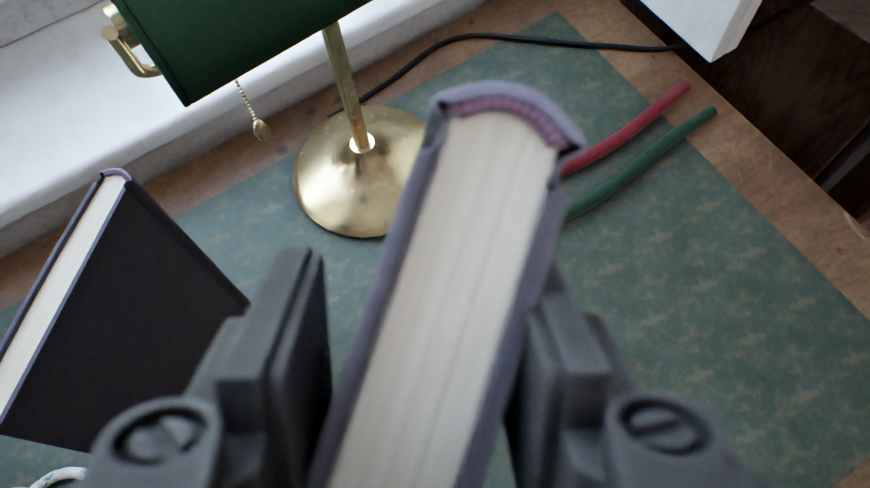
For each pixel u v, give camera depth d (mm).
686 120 631
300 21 328
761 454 504
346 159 610
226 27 305
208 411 67
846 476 495
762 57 695
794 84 682
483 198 88
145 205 395
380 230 601
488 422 86
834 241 580
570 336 76
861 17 600
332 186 615
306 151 639
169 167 683
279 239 615
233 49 315
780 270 570
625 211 605
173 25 294
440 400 89
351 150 596
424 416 89
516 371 86
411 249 88
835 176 784
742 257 577
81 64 635
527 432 84
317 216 611
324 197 613
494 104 84
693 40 574
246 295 591
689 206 603
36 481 523
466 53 702
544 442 75
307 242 611
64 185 585
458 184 87
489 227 88
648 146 634
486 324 89
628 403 69
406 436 89
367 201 606
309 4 323
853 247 576
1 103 619
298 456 81
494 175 88
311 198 615
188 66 306
